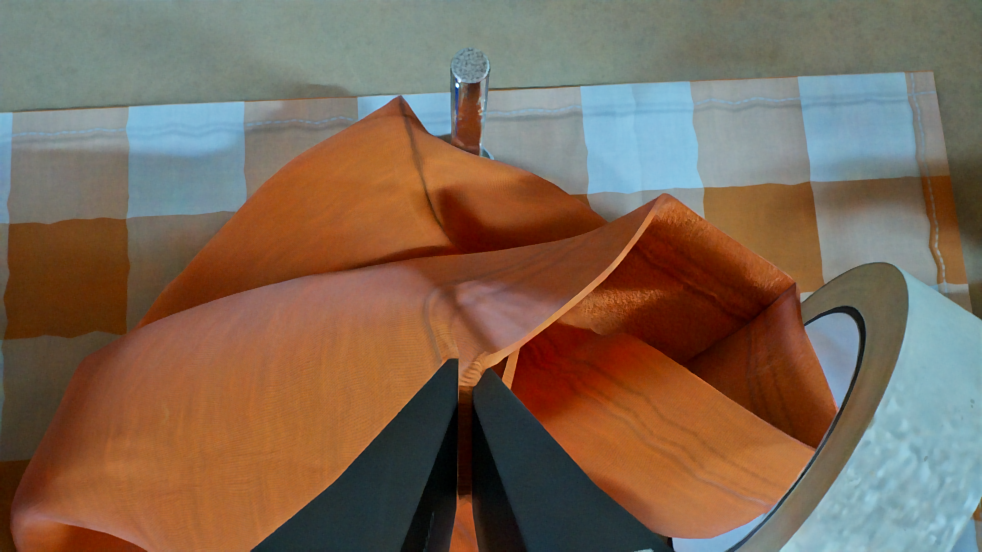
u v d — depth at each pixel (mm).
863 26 299
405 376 138
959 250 284
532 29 294
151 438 186
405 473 91
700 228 254
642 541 79
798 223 283
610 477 212
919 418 164
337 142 255
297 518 82
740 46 296
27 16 288
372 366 145
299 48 290
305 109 283
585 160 284
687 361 270
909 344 171
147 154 279
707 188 284
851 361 235
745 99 290
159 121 281
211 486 173
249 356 179
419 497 86
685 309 258
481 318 131
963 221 288
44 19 288
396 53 291
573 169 283
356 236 254
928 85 294
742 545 182
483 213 249
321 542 78
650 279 257
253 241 259
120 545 234
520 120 286
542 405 223
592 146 285
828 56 297
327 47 290
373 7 293
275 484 161
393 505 85
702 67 294
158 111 282
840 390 243
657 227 251
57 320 268
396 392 139
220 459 172
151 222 275
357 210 247
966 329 183
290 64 289
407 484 89
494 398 110
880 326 187
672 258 256
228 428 173
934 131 291
